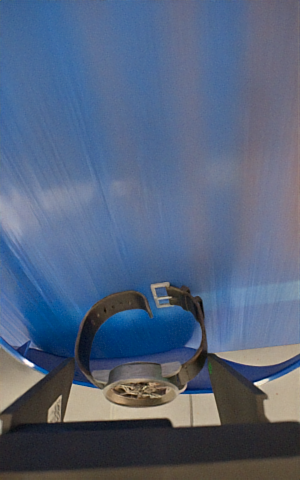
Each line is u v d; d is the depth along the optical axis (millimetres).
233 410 116
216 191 138
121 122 114
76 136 118
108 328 220
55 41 95
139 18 92
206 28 94
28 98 107
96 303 183
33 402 97
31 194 136
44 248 160
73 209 143
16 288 184
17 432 80
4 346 171
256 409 92
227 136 120
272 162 128
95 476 56
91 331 182
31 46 96
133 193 137
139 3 89
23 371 1121
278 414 863
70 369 148
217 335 232
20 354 181
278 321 221
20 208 141
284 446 64
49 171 128
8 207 141
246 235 158
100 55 98
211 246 163
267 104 111
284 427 74
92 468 57
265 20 93
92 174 130
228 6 90
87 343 174
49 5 89
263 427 74
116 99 108
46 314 205
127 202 141
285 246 165
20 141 118
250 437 69
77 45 96
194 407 918
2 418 80
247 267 176
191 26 94
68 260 167
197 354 143
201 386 188
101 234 154
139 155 124
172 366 136
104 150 122
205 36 96
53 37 94
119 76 103
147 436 70
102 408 962
